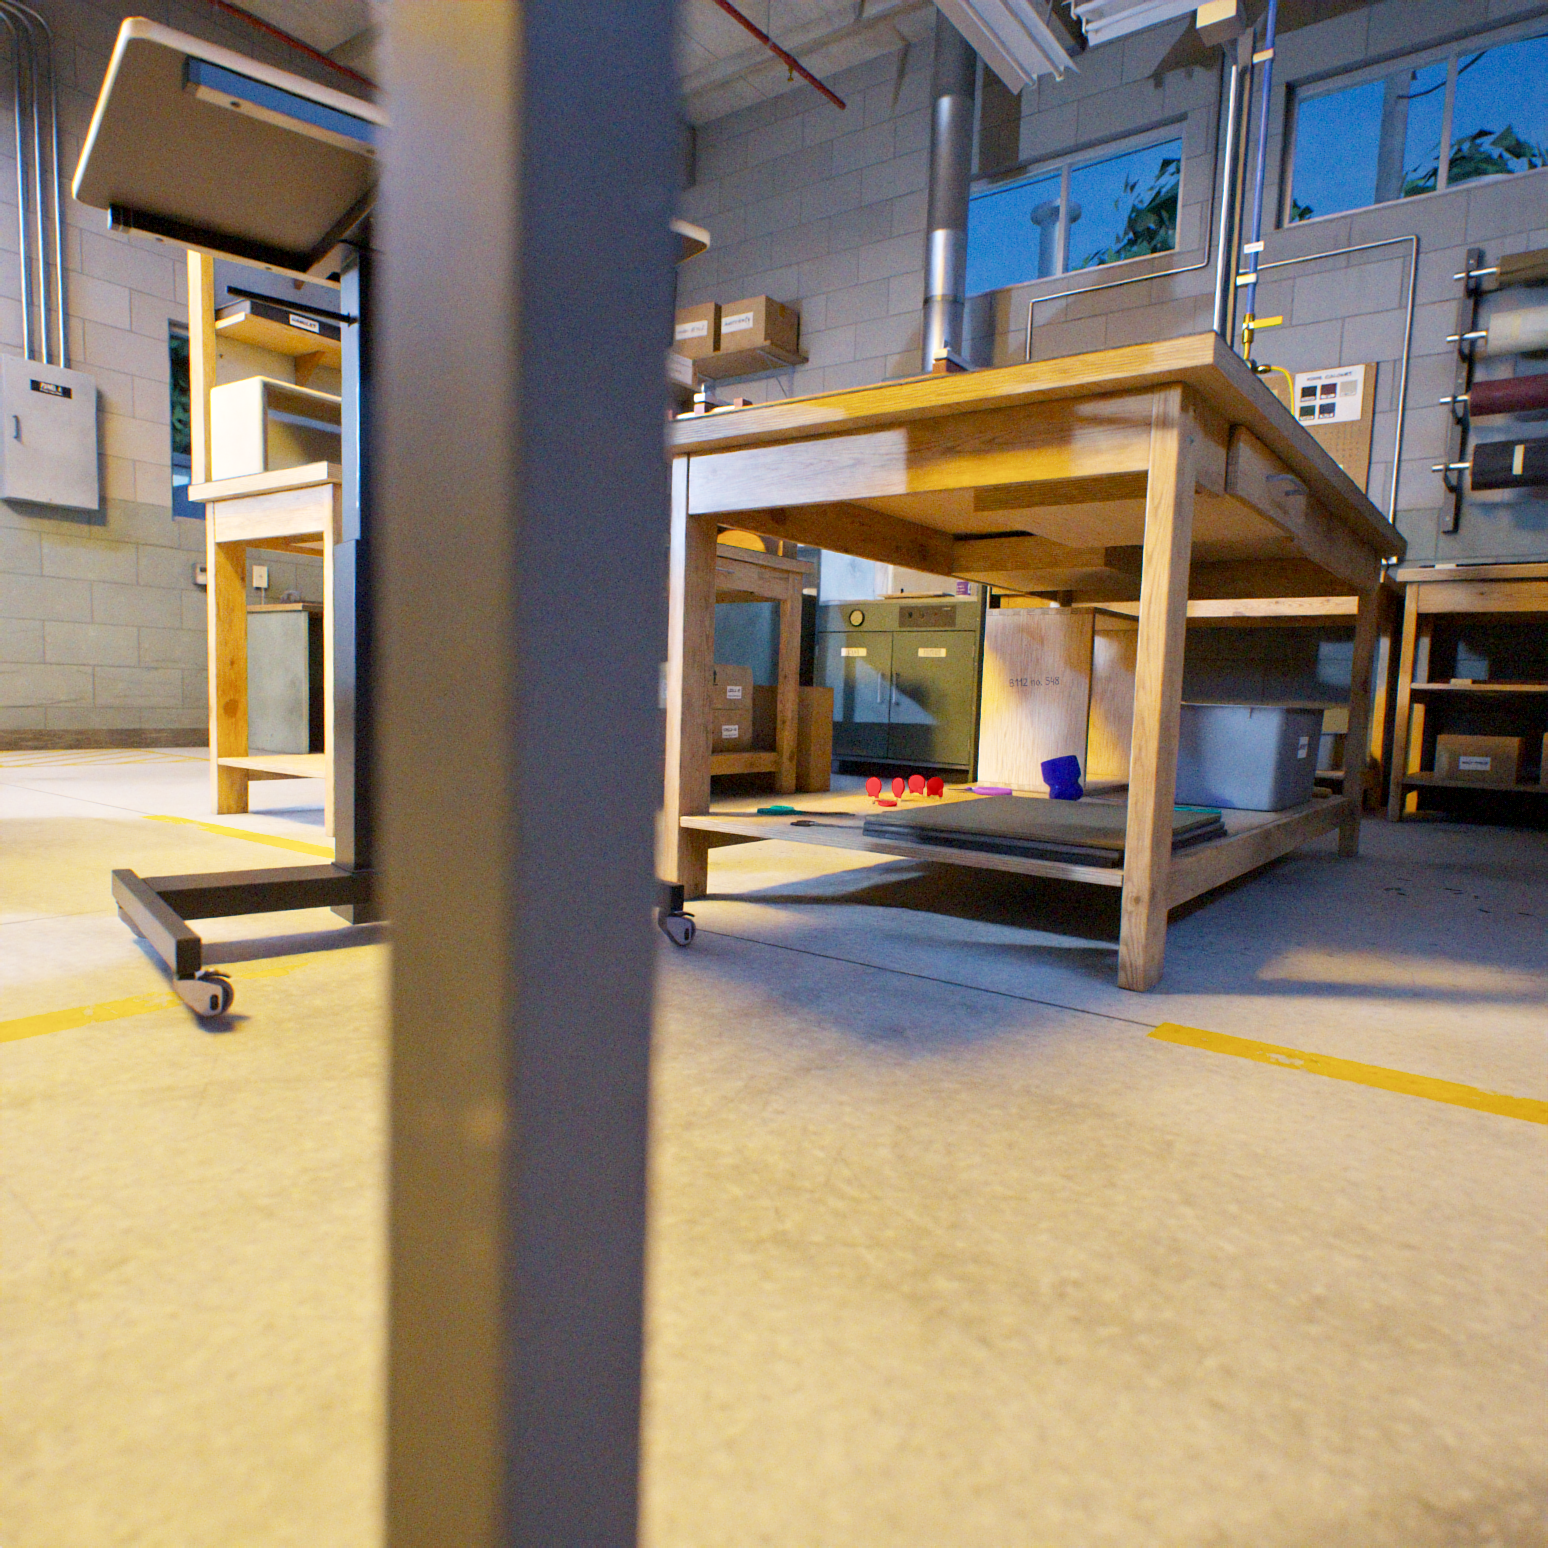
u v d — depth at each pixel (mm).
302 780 3985
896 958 1591
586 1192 204
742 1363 624
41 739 4994
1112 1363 636
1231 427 1581
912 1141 940
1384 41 4309
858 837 1740
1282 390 4584
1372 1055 1221
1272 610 4033
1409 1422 595
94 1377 596
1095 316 5049
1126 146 5000
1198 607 4192
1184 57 4762
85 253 4998
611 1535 217
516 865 184
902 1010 1329
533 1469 198
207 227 1527
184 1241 738
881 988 1425
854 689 5127
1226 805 2442
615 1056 207
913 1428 574
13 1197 793
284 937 1596
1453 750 3770
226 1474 527
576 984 197
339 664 1607
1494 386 3887
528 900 186
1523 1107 1076
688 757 1948
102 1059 1076
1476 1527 521
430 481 191
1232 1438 576
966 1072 1117
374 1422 565
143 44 1091
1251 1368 637
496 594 181
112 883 1545
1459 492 4224
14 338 4801
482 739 186
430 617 193
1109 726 3158
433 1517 205
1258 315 4627
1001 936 1762
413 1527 209
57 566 4997
